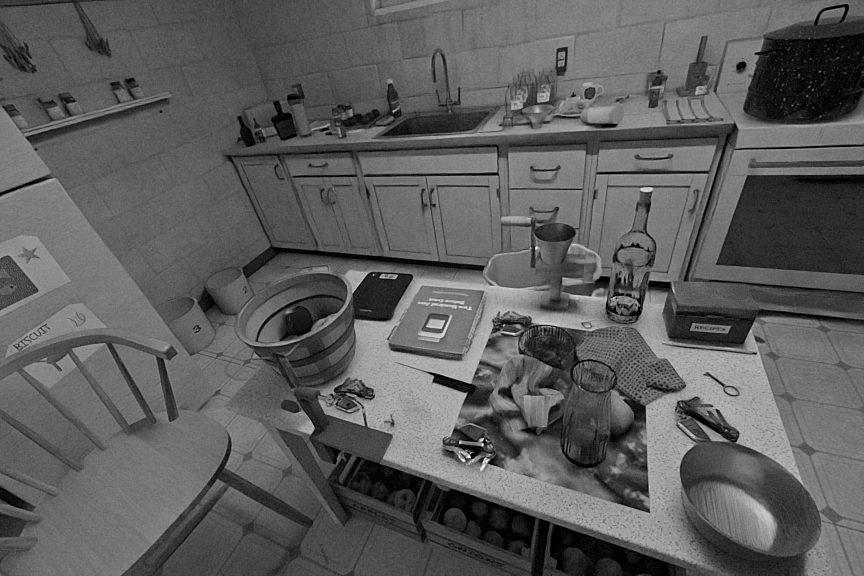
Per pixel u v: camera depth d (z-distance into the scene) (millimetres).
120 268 1508
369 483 1348
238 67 2692
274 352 810
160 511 981
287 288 1016
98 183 2024
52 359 1346
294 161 2479
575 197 1913
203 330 2315
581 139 1710
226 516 1476
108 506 1031
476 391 844
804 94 1311
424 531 1285
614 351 812
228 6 2573
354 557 1291
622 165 1742
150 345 1077
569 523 616
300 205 2727
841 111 1314
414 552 1274
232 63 2647
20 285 1249
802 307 1739
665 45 1879
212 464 1066
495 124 1982
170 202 2373
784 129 1389
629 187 1795
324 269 2887
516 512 1313
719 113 1575
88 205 1995
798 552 480
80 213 1373
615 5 1862
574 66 2075
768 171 1478
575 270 932
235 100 2700
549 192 1949
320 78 2693
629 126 1627
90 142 1973
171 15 2256
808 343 1677
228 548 1380
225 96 2628
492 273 1889
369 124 2437
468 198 2158
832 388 1495
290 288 1019
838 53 1222
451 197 2197
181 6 2301
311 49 2590
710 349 831
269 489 1537
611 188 1828
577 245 1737
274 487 1540
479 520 1264
